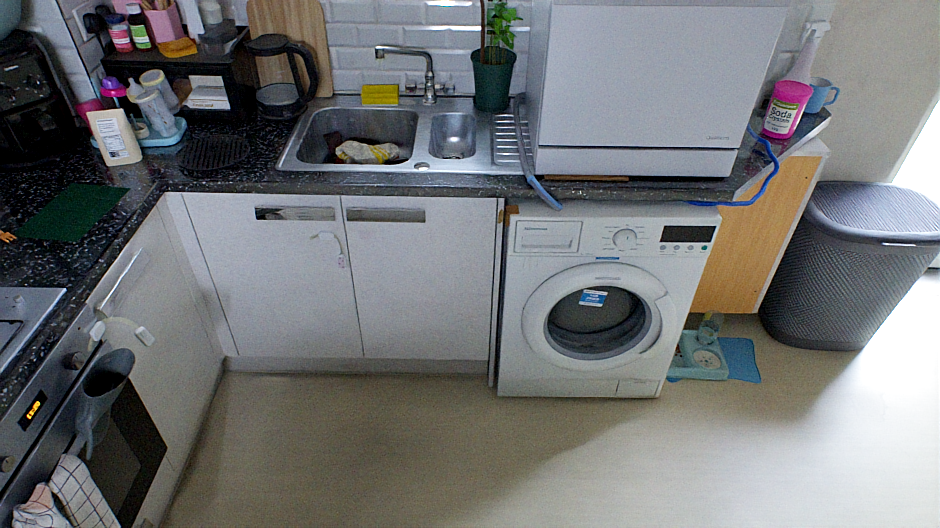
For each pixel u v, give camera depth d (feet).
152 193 5.345
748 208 6.761
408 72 6.800
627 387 7.134
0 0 4.996
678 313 6.317
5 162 5.512
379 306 6.561
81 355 4.284
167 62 5.927
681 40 4.763
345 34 6.527
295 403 7.228
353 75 6.823
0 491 3.767
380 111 6.668
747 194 6.641
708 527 6.129
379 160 6.231
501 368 6.892
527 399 7.304
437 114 6.551
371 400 7.270
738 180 5.592
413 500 6.307
